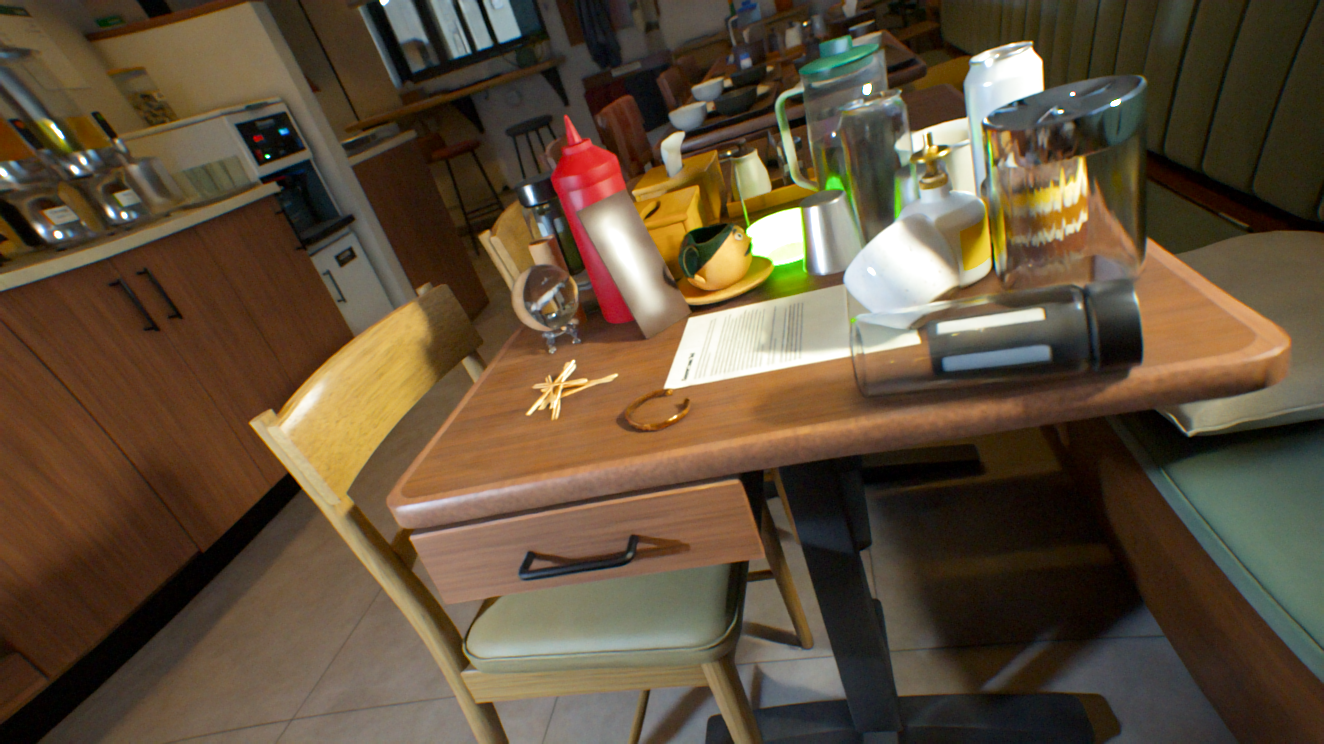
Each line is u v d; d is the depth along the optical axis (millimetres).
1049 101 628
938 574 1390
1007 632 1245
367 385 947
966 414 547
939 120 1301
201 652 1910
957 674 1205
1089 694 1124
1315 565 698
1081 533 1382
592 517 642
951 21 3444
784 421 600
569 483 631
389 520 2194
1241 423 803
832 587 991
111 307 2048
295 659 1762
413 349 1040
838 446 575
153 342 2127
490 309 3804
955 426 553
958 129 931
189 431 2168
